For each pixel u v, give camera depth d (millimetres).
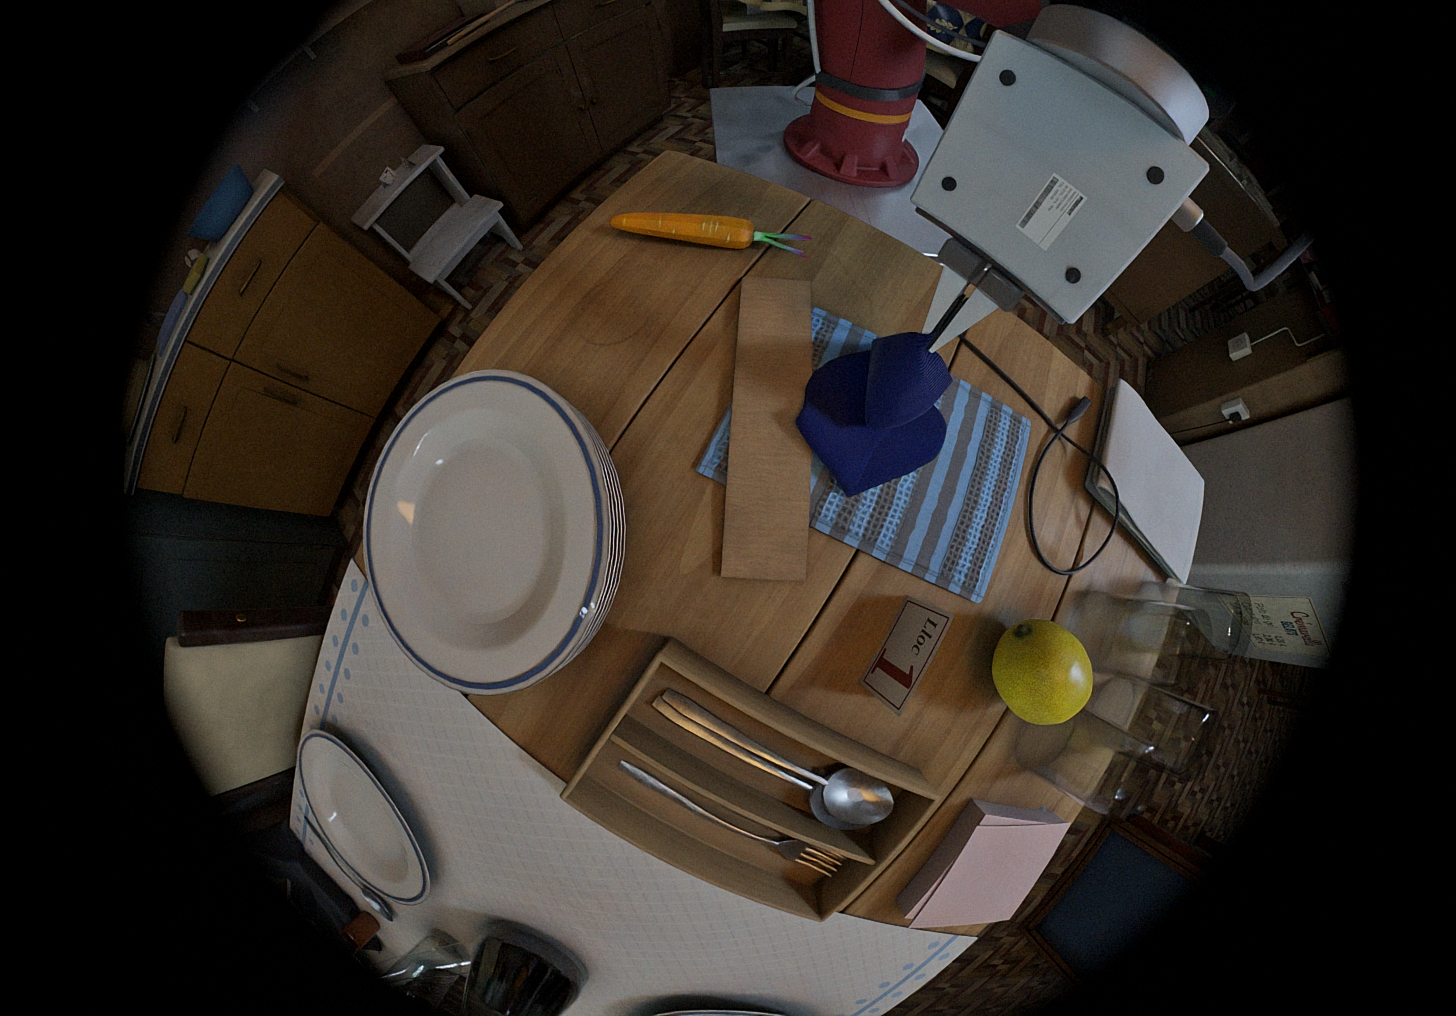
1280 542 386
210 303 313
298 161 448
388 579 205
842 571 251
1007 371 278
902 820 187
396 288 836
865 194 389
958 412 267
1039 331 1114
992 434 264
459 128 678
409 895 158
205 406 386
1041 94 64
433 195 976
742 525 251
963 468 259
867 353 275
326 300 632
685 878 199
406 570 213
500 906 182
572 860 201
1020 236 102
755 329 276
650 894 194
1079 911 508
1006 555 249
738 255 302
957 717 226
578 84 865
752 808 191
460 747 220
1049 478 260
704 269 299
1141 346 1113
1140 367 1091
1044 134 72
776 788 216
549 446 222
